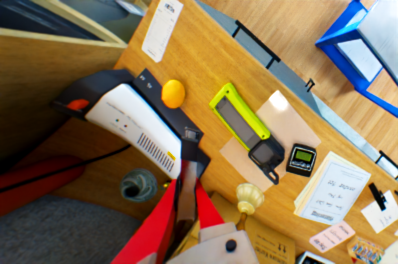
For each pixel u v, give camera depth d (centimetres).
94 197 43.2
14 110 36.2
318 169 45.8
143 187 41.8
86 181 42.5
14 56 31.2
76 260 39.5
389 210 49.5
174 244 47.0
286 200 46.5
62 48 33.2
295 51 127.3
